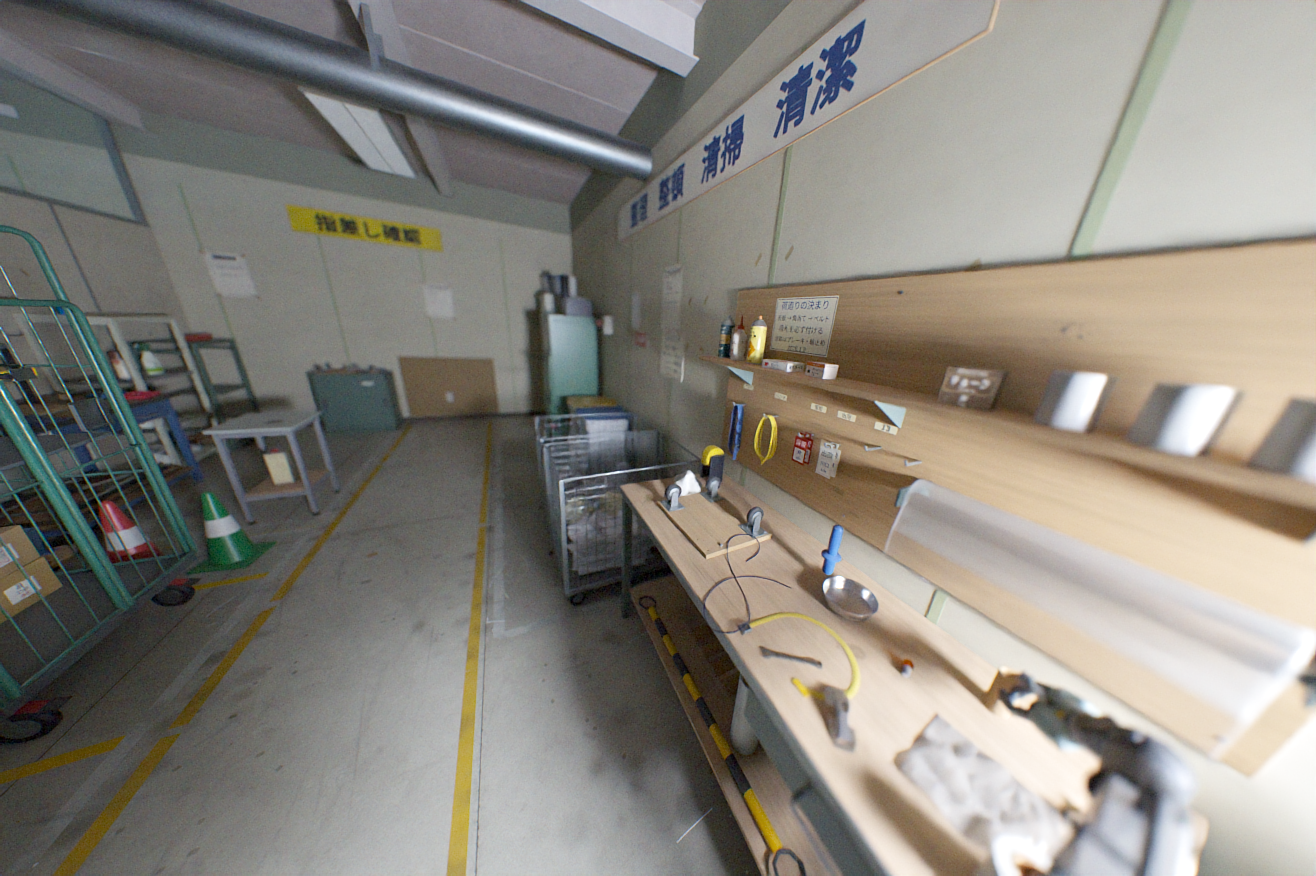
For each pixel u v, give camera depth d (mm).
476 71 2224
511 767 1215
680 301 2119
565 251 4918
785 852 917
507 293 4758
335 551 2189
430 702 1395
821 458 1175
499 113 1882
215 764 1164
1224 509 543
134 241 3100
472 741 1279
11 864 935
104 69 2508
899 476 998
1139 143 591
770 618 931
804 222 1234
